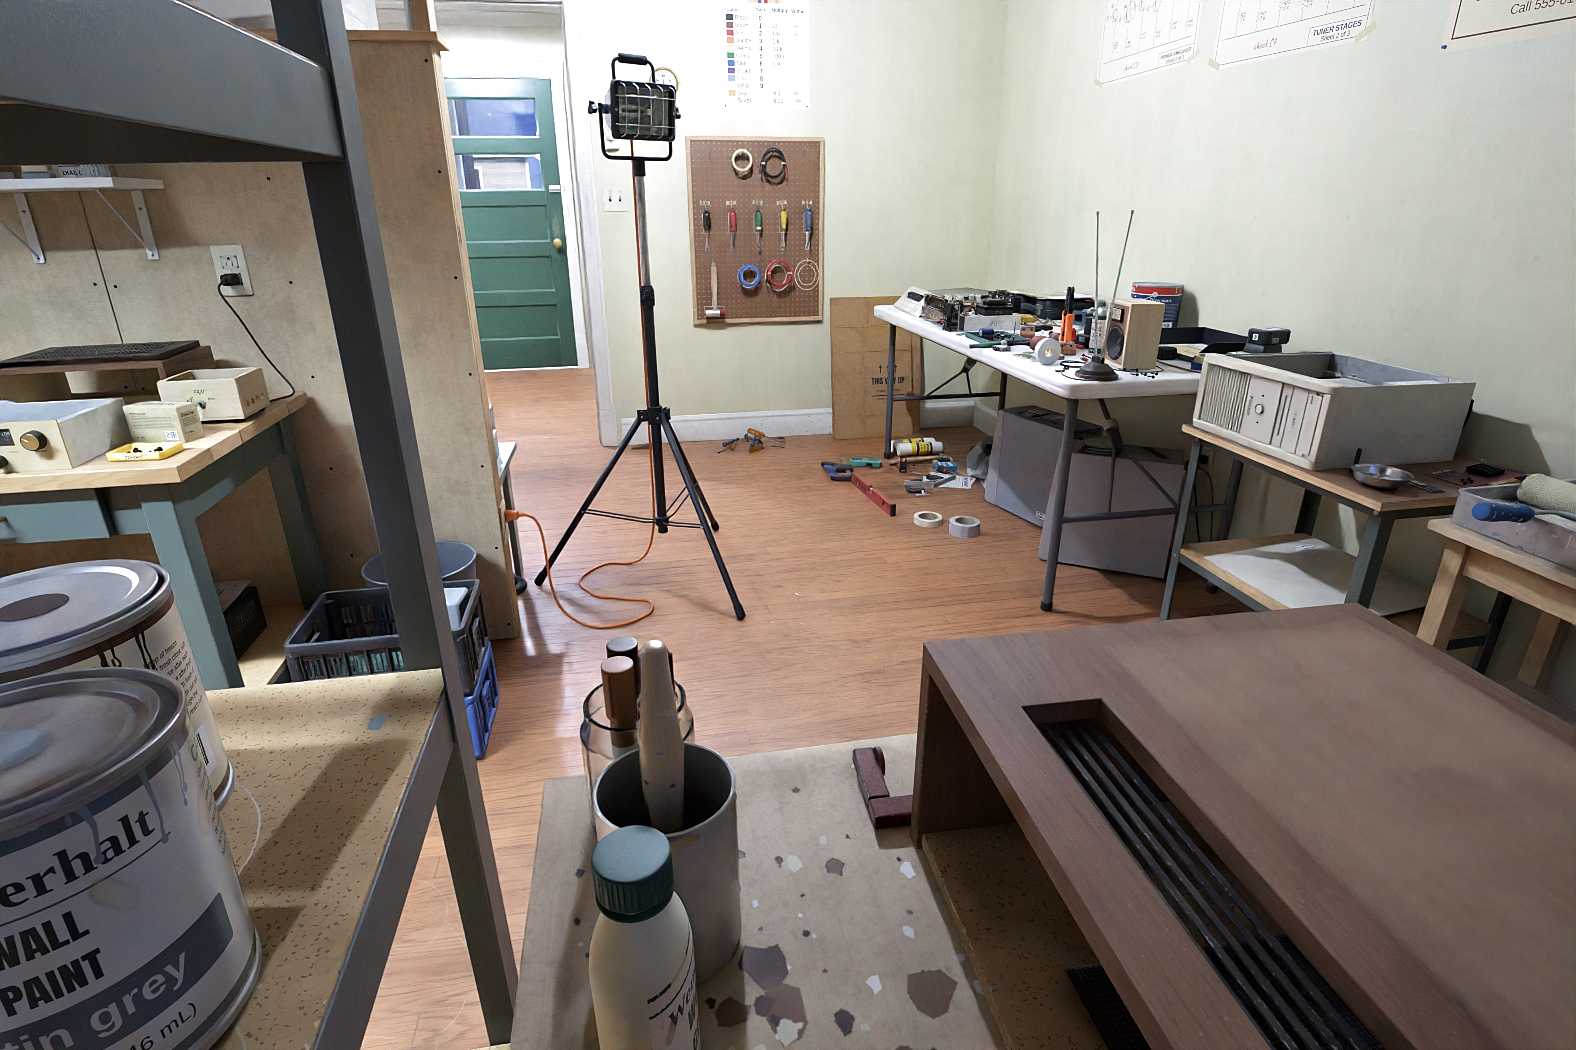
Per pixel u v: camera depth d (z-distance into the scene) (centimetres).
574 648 226.2
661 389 415.0
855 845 52.0
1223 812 33.6
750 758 60.4
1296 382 172.1
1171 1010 25.2
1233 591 197.7
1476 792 34.5
